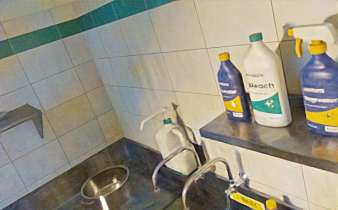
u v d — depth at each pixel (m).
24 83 1.736
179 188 1.683
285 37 0.792
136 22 1.349
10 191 1.738
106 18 1.566
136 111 1.805
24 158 1.770
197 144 1.398
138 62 1.505
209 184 1.439
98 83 2.021
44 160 1.843
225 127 0.852
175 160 1.357
